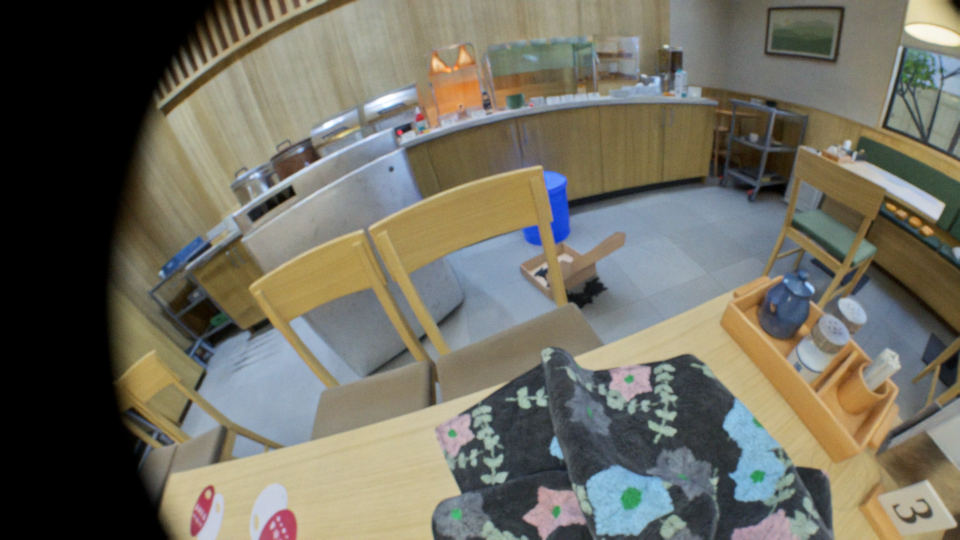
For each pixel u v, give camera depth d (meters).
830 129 1.569
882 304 1.141
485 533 0.158
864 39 0.877
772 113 1.559
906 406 0.689
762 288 0.304
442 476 0.211
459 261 1.769
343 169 0.691
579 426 0.204
